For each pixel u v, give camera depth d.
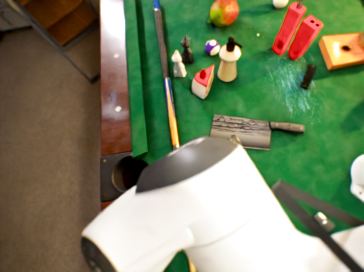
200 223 0.136
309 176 0.598
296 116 0.662
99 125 1.616
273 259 0.135
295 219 0.566
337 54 0.685
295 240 0.153
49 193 1.479
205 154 0.146
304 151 0.623
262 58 0.749
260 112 0.681
